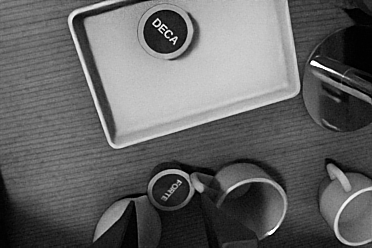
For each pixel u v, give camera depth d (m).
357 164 0.394
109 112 0.326
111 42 0.306
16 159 0.330
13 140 0.324
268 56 0.333
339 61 0.345
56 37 0.301
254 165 0.340
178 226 0.382
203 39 0.318
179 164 0.358
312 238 0.418
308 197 0.398
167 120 0.336
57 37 0.301
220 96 0.338
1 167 0.330
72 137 0.332
